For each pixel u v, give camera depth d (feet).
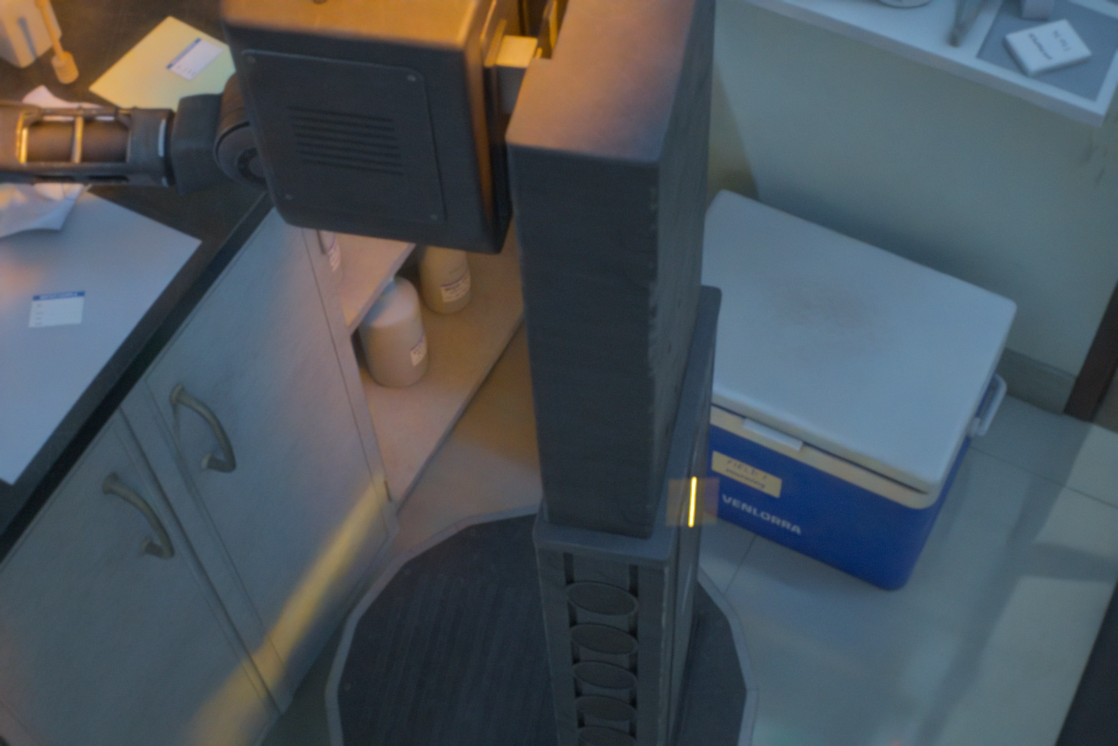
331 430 6.064
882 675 6.976
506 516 6.591
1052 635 7.035
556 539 4.014
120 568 4.966
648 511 3.880
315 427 5.920
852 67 6.570
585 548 4.004
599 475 3.773
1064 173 6.421
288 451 5.785
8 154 4.164
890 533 6.760
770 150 7.258
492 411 7.826
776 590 7.231
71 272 4.674
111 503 4.765
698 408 4.213
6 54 5.146
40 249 4.729
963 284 6.790
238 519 5.619
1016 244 6.913
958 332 6.653
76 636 4.865
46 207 4.796
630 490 3.803
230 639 5.934
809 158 7.166
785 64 6.759
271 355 5.368
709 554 7.347
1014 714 6.838
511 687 6.171
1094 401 7.470
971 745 6.771
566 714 5.064
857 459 6.426
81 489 4.576
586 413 3.547
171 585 5.334
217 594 5.669
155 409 4.797
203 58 5.134
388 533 7.048
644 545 3.994
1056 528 7.332
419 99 2.925
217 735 6.173
